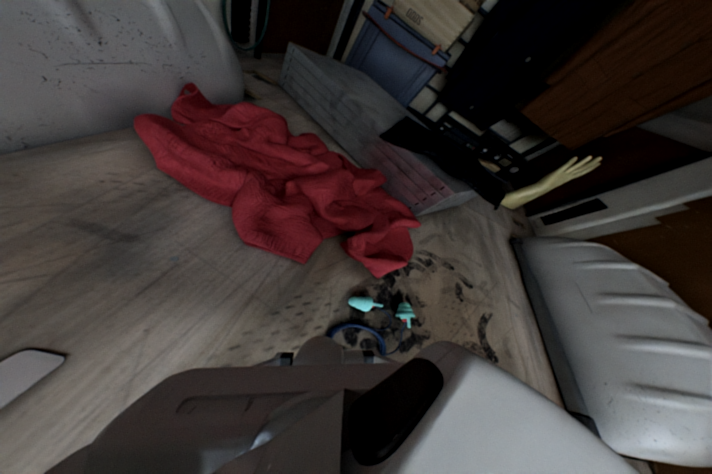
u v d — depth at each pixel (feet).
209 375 0.453
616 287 1.690
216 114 1.463
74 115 0.907
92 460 0.266
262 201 0.992
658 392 1.219
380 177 1.695
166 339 0.704
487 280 1.820
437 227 1.971
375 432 0.166
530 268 2.191
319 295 1.042
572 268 1.971
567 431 0.173
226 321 0.808
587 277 1.846
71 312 0.645
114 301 0.702
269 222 1.077
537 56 3.256
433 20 2.837
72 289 0.675
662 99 2.735
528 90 3.550
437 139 2.022
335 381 0.434
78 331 0.629
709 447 1.109
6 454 0.477
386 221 1.395
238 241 1.018
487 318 1.519
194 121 1.317
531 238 2.587
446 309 1.385
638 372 1.313
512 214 3.264
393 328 1.121
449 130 3.973
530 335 1.632
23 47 0.702
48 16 0.716
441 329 1.266
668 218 2.222
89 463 0.267
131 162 1.010
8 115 0.756
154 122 0.952
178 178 1.045
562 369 1.461
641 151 3.018
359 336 1.011
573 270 1.953
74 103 0.881
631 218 2.484
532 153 4.739
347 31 3.729
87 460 0.271
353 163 1.968
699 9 2.155
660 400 1.201
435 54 3.036
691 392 1.182
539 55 3.242
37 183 0.796
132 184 0.951
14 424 0.501
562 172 2.757
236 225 0.976
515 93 3.738
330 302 1.046
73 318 0.640
